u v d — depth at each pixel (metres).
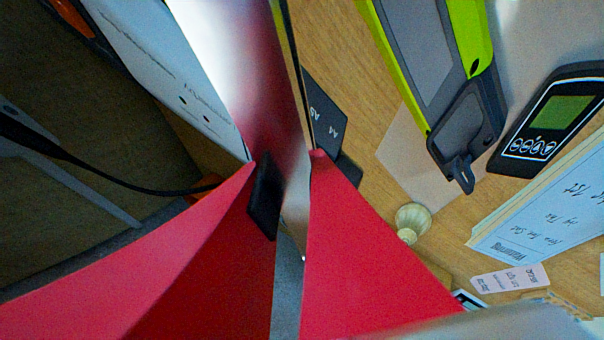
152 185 0.440
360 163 0.312
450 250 0.413
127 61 0.268
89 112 0.351
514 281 0.436
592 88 0.189
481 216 0.323
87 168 0.292
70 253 0.400
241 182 0.051
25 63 0.310
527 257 0.367
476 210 0.317
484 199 0.299
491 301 0.536
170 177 0.460
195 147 0.420
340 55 0.230
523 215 0.302
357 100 0.251
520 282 0.434
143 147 0.407
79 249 0.405
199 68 0.247
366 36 0.215
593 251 0.330
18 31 0.303
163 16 0.235
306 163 0.050
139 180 0.420
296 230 0.071
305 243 0.077
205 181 0.441
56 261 0.394
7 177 0.327
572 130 0.207
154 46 0.244
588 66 0.185
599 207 0.275
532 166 0.233
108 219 0.412
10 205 0.338
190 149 0.430
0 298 0.381
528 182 0.267
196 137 0.398
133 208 0.432
